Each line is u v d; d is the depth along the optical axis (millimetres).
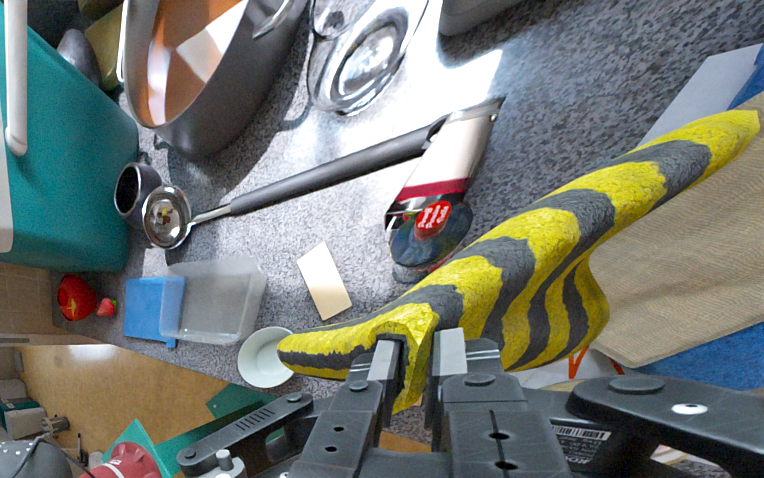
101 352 2067
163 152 417
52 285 796
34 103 332
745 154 144
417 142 229
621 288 182
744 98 142
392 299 271
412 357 91
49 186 383
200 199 393
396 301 115
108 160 424
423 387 101
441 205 150
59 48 402
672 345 170
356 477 58
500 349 107
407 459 59
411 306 96
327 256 295
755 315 150
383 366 89
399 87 234
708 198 155
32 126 341
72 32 393
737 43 146
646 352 177
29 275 761
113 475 554
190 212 401
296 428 96
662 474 51
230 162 350
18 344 865
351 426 67
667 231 167
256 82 285
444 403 65
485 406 60
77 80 354
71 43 395
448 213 149
